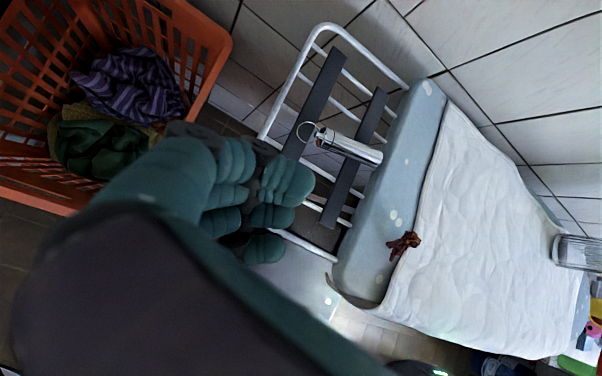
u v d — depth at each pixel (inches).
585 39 10.74
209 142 2.33
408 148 13.77
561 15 10.35
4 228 30.63
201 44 21.05
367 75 18.83
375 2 13.25
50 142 24.44
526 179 22.61
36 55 24.38
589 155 16.82
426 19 12.95
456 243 16.20
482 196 17.25
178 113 27.67
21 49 17.92
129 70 25.25
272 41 19.74
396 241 12.96
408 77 17.28
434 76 16.27
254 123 40.37
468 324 16.81
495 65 13.72
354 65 18.41
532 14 10.79
